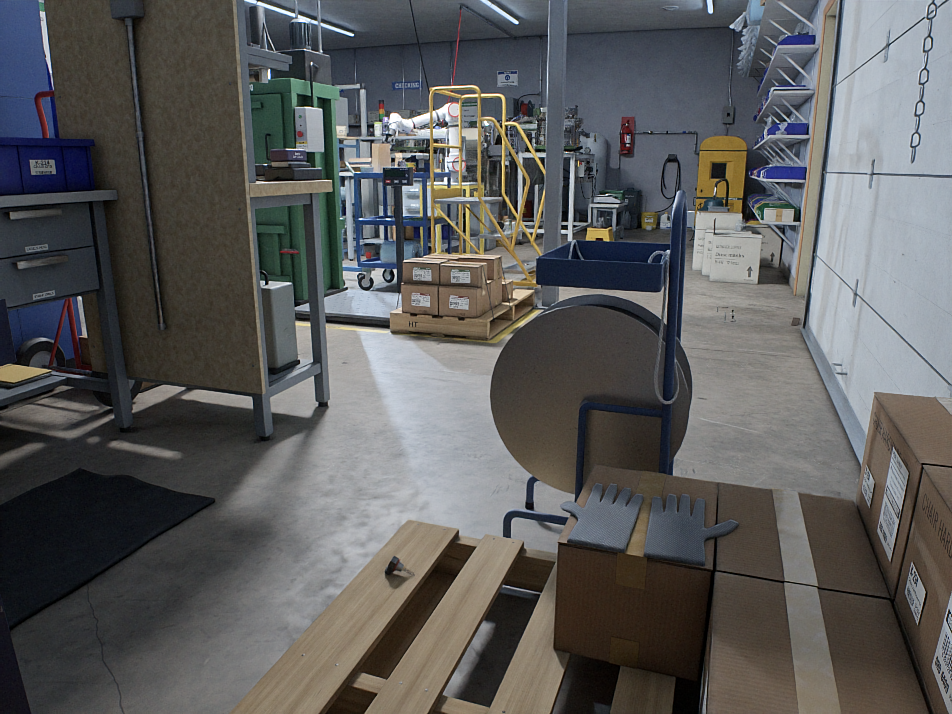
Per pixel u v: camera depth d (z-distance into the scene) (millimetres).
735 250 5718
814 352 3507
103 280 2319
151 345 2414
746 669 833
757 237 5627
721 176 9781
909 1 2142
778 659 849
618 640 1141
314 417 2647
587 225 9232
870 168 2592
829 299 3298
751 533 1155
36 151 2042
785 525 1177
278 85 4301
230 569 1636
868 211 2567
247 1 8478
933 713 762
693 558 1072
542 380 1634
